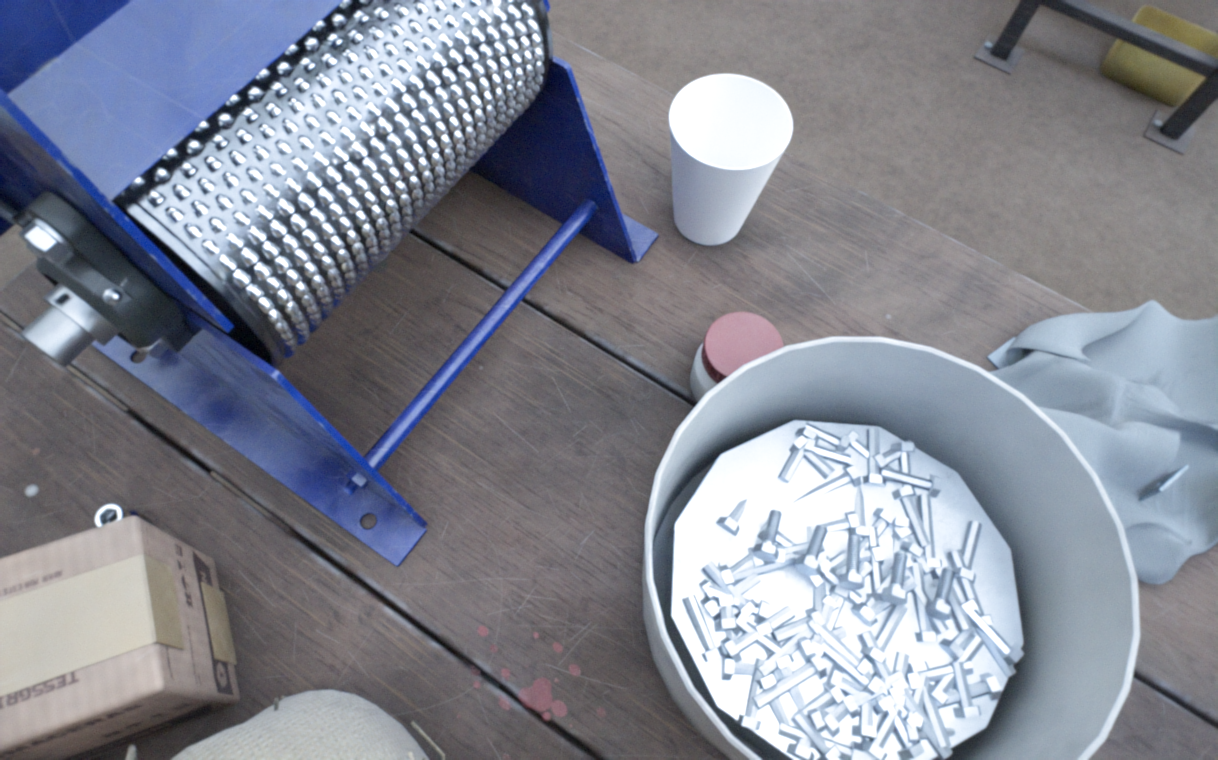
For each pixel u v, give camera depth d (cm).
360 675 52.5
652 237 66.5
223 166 37.7
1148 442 55.0
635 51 190.1
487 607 54.5
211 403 59.7
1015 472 50.3
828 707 46.9
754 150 63.3
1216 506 57.4
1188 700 53.0
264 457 58.1
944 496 52.5
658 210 68.1
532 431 59.7
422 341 62.6
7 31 30.0
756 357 55.5
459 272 65.2
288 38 37.8
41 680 41.6
